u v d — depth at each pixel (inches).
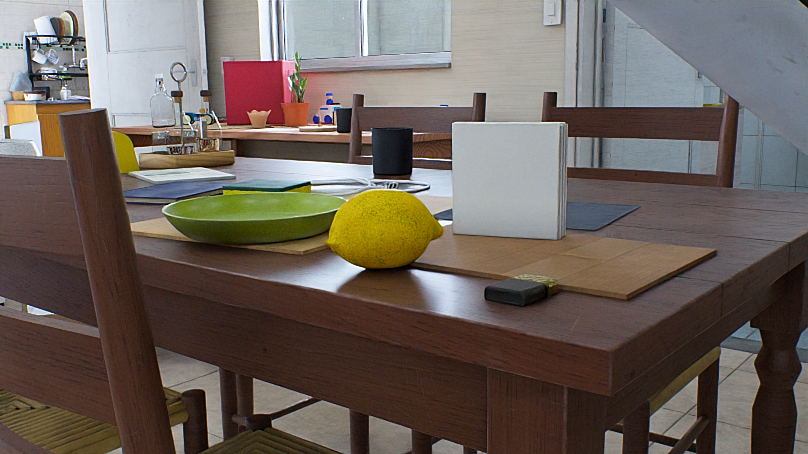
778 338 45.19
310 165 68.64
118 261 19.14
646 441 45.24
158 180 56.35
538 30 121.43
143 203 46.15
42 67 267.62
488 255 29.72
